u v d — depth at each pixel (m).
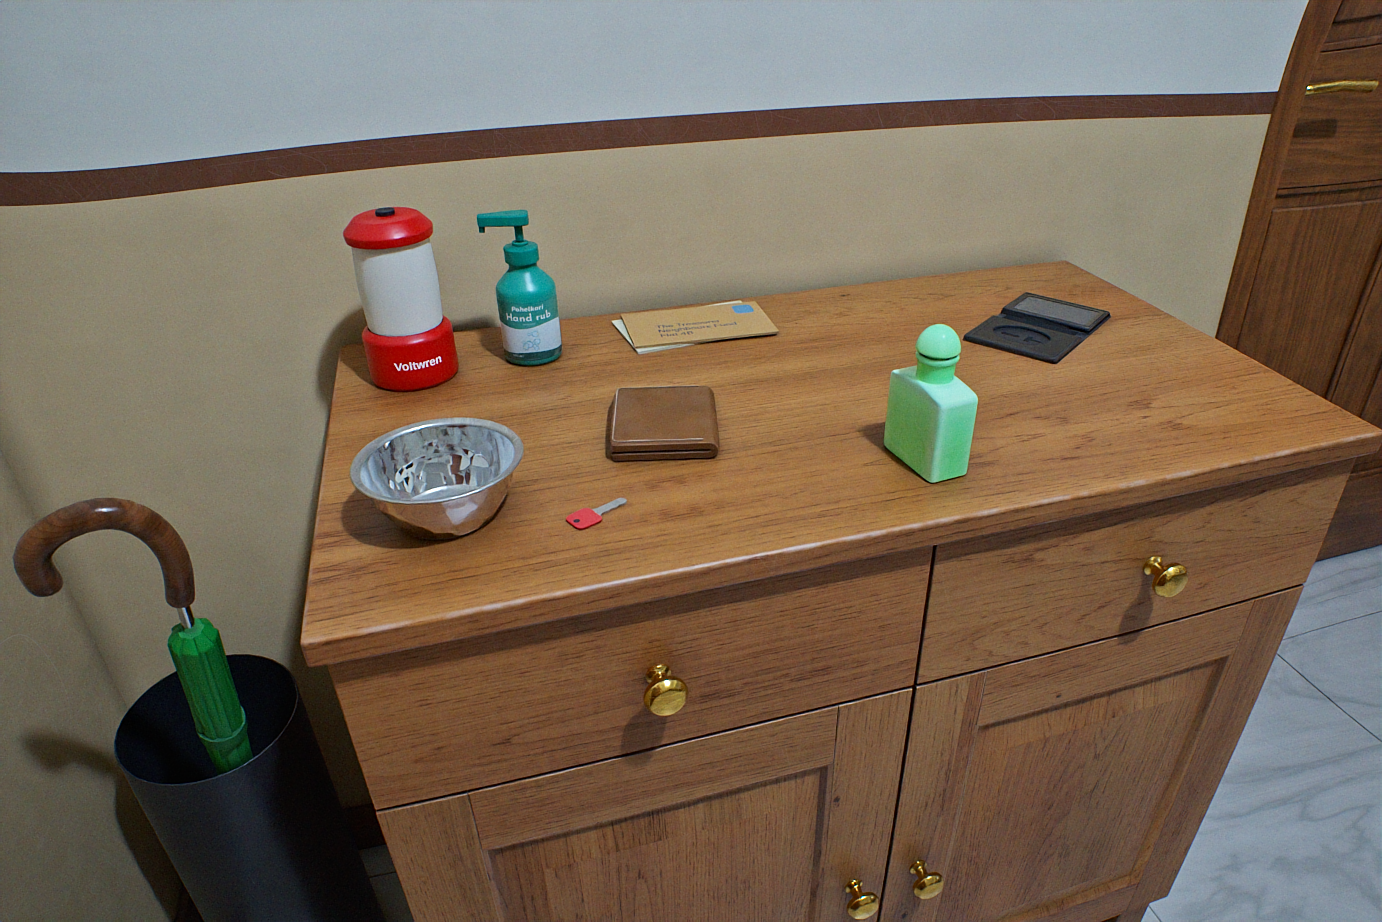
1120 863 1.069
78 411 0.937
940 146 1.079
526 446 0.779
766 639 0.700
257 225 0.904
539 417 0.825
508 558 0.640
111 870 1.020
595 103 0.943
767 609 0.684
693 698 0.708
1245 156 1.214
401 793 0.670
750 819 0.807
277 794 0.951
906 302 1.064
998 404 0.836
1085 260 1.223
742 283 1.093
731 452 0.766
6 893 0.852
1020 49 1.046
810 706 0.753
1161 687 0.906
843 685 0.752
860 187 1.076
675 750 0.732
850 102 1.021
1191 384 0.869
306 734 0.999
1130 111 1.128
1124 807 1.000
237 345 0.957
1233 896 1.268
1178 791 1.020
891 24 0.989
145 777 0.987
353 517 0.687
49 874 0.908
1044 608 0.778
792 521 0.675
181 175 0.858
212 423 0.989
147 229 0.872
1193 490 0.742
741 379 0.889
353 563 0.637
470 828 0.709
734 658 0.700
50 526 0.628
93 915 0.975
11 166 0.814
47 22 0.773
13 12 0.767
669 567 0.629
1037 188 1.146
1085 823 0.990
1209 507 0.778
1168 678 0.905
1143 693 0.901
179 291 0.911
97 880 0.989
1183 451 0.758
